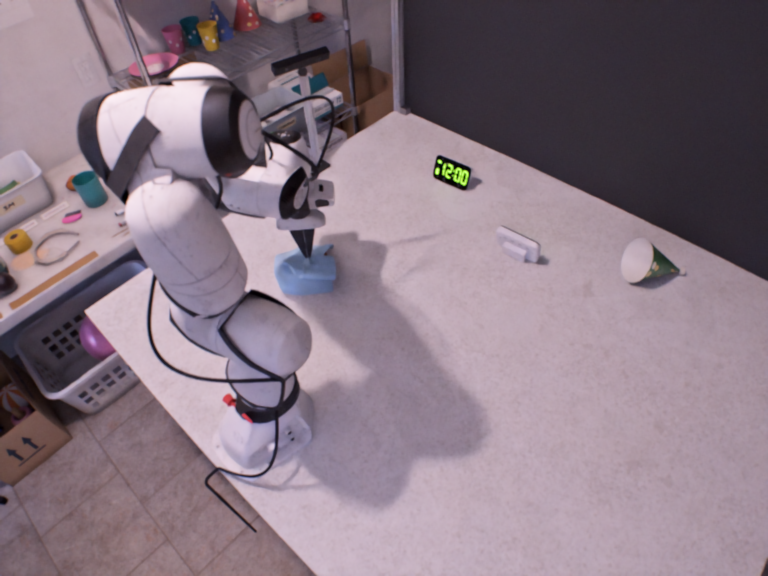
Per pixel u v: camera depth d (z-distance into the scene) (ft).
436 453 3.238
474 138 5.484
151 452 5.873
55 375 6.396
